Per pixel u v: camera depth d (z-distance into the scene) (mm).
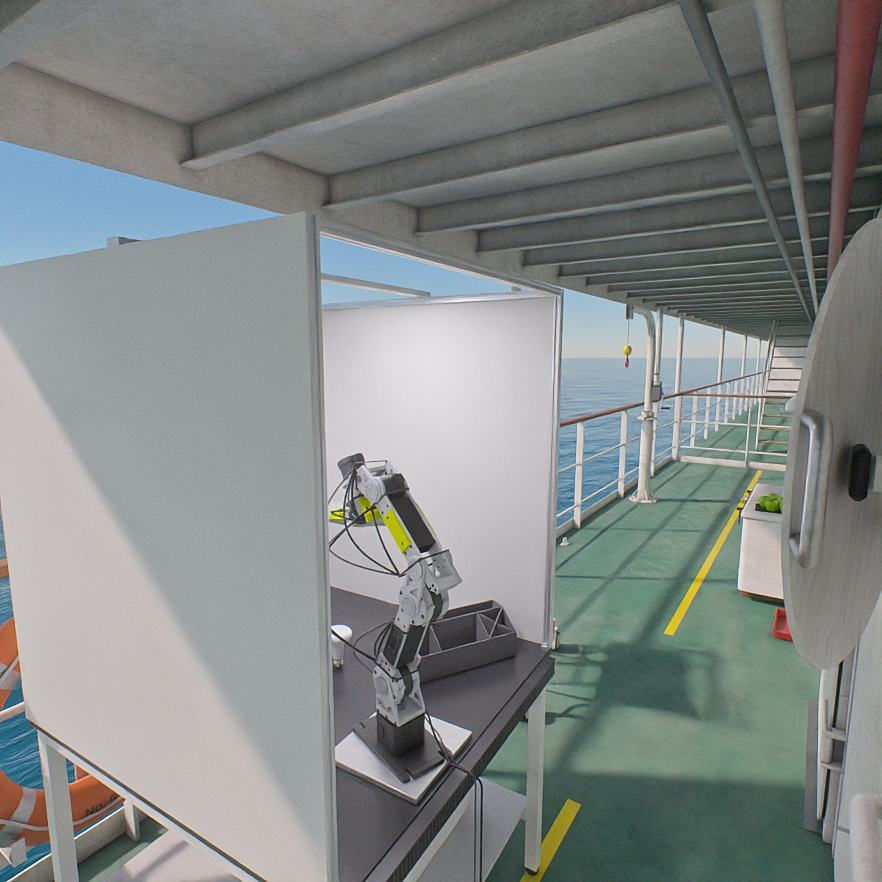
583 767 2236
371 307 1861
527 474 1655
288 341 752
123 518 1018
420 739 1221
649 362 6142
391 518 1125
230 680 914
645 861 1819
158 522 963
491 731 1309
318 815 843
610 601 3752
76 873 1439
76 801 1605
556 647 3097
